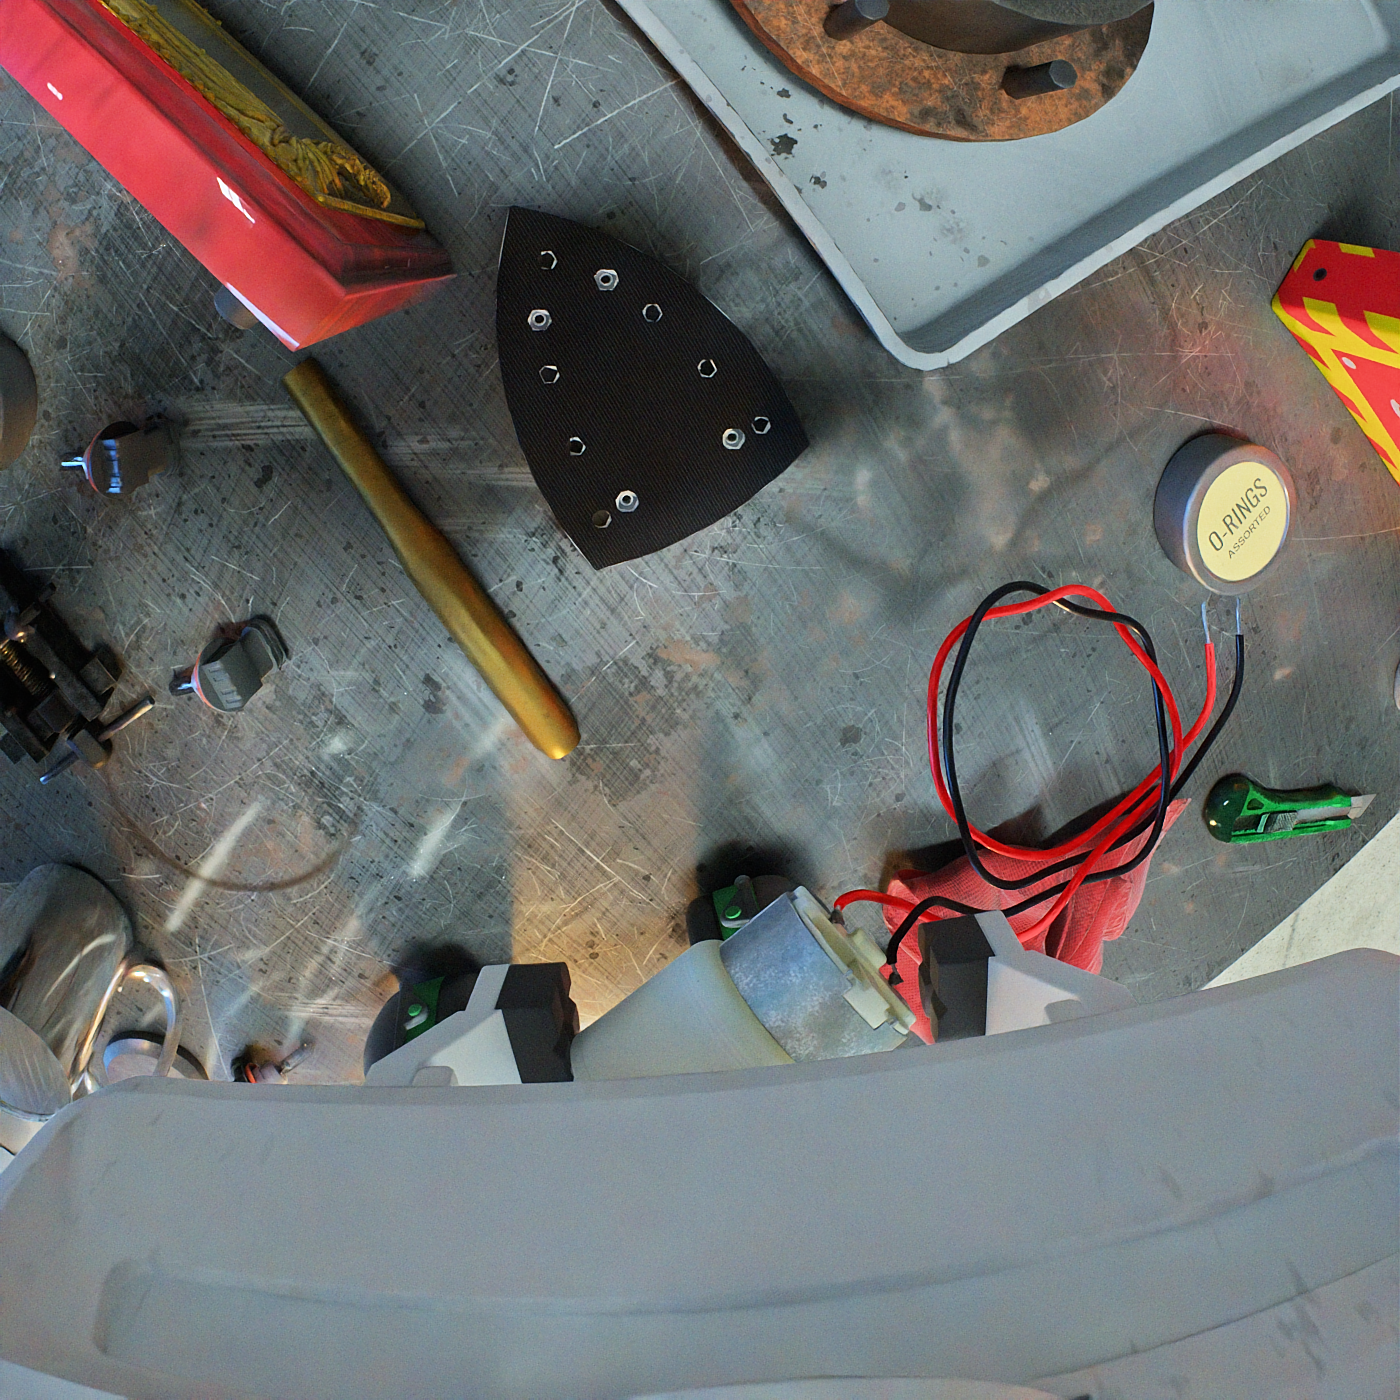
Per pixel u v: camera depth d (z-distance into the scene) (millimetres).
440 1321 76
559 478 364
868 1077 104
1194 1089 90
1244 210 345
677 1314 76
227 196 130
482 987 152
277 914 452
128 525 348
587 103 300
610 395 351
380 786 426
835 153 319
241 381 330
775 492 388
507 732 423
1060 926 473
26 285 287
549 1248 84
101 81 112
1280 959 1990
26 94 243
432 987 454
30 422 311
